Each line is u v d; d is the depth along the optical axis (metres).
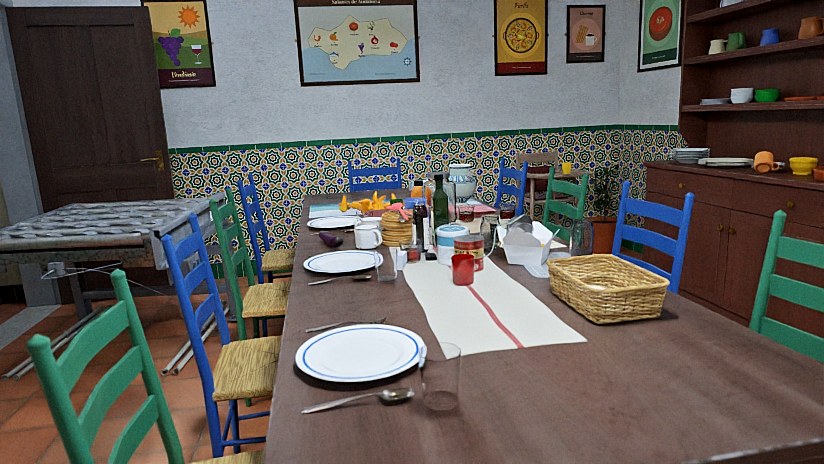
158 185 3.821
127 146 3.732
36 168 3.599
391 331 1.153
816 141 2.754
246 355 1.803
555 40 4.397
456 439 0.785
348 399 0.889
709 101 3.264
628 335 1.113
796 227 2.437
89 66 3.564
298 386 0.966
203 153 4.092
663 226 3.403
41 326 3.419
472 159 4.472
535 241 1.593
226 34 3.958
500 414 0.845
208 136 4.083
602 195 4.747
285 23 4.013
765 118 3.060
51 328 3.375
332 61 4.120
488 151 4.482
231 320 3.322
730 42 3.085
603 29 4.430
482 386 0.935
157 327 3.310
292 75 4.098
